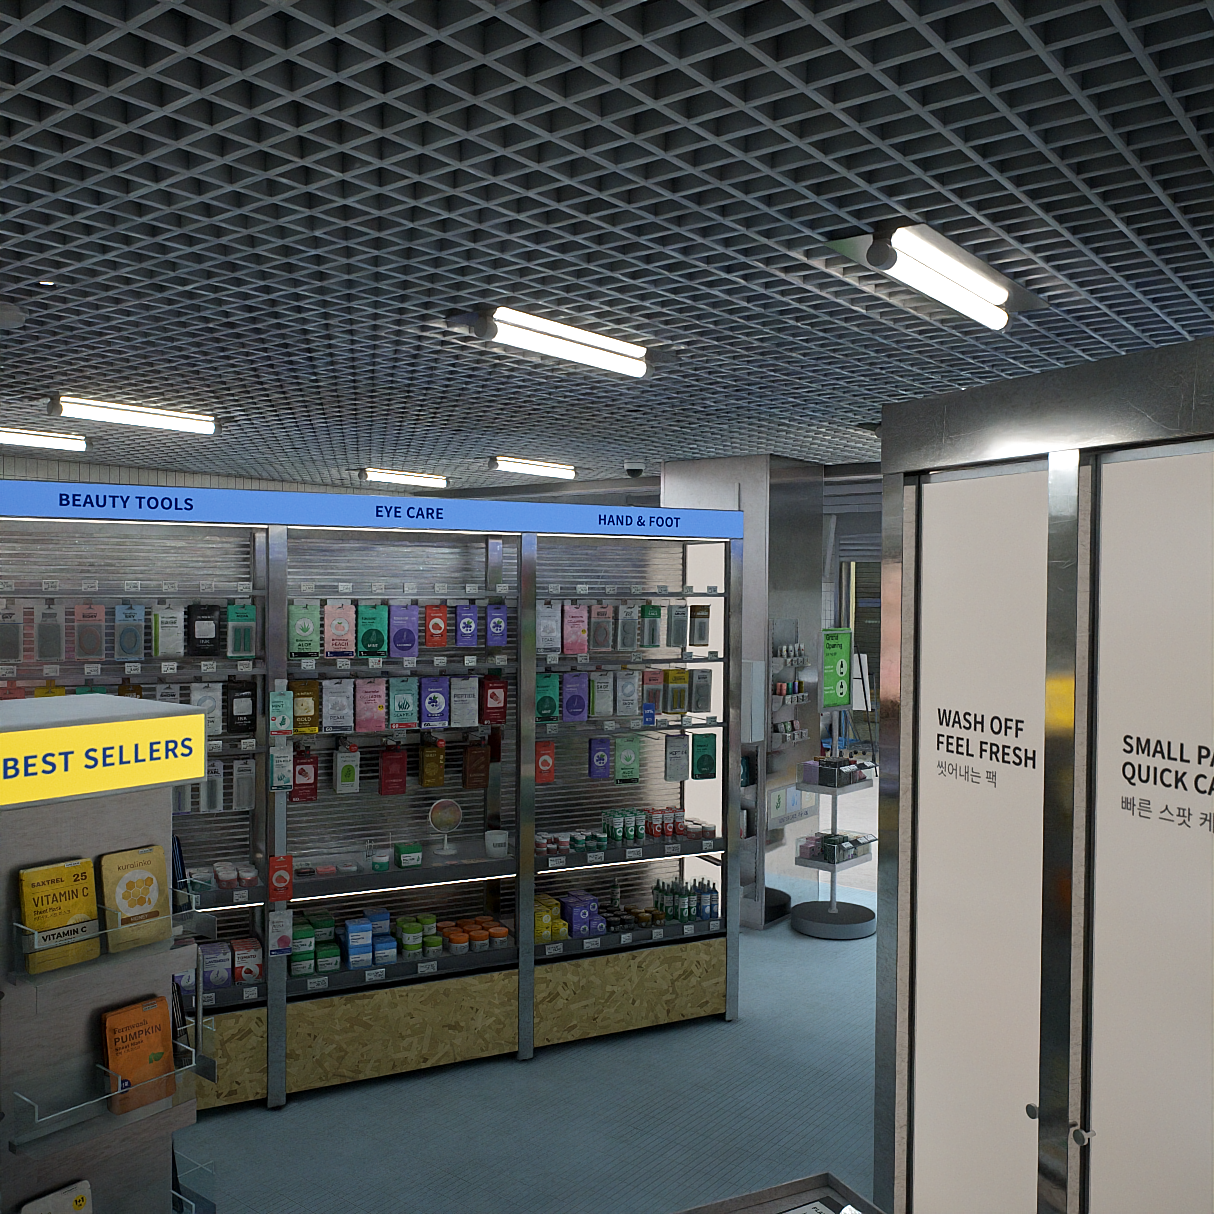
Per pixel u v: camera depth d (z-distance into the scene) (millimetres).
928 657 1940
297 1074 3963
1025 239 2300
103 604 3981
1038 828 1722
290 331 3166
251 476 7441
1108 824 1608
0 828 1853
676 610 4679
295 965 3989
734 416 4647
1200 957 1478
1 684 3847
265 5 1381
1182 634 1501
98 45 1477
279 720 3892
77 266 2513
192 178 2045
